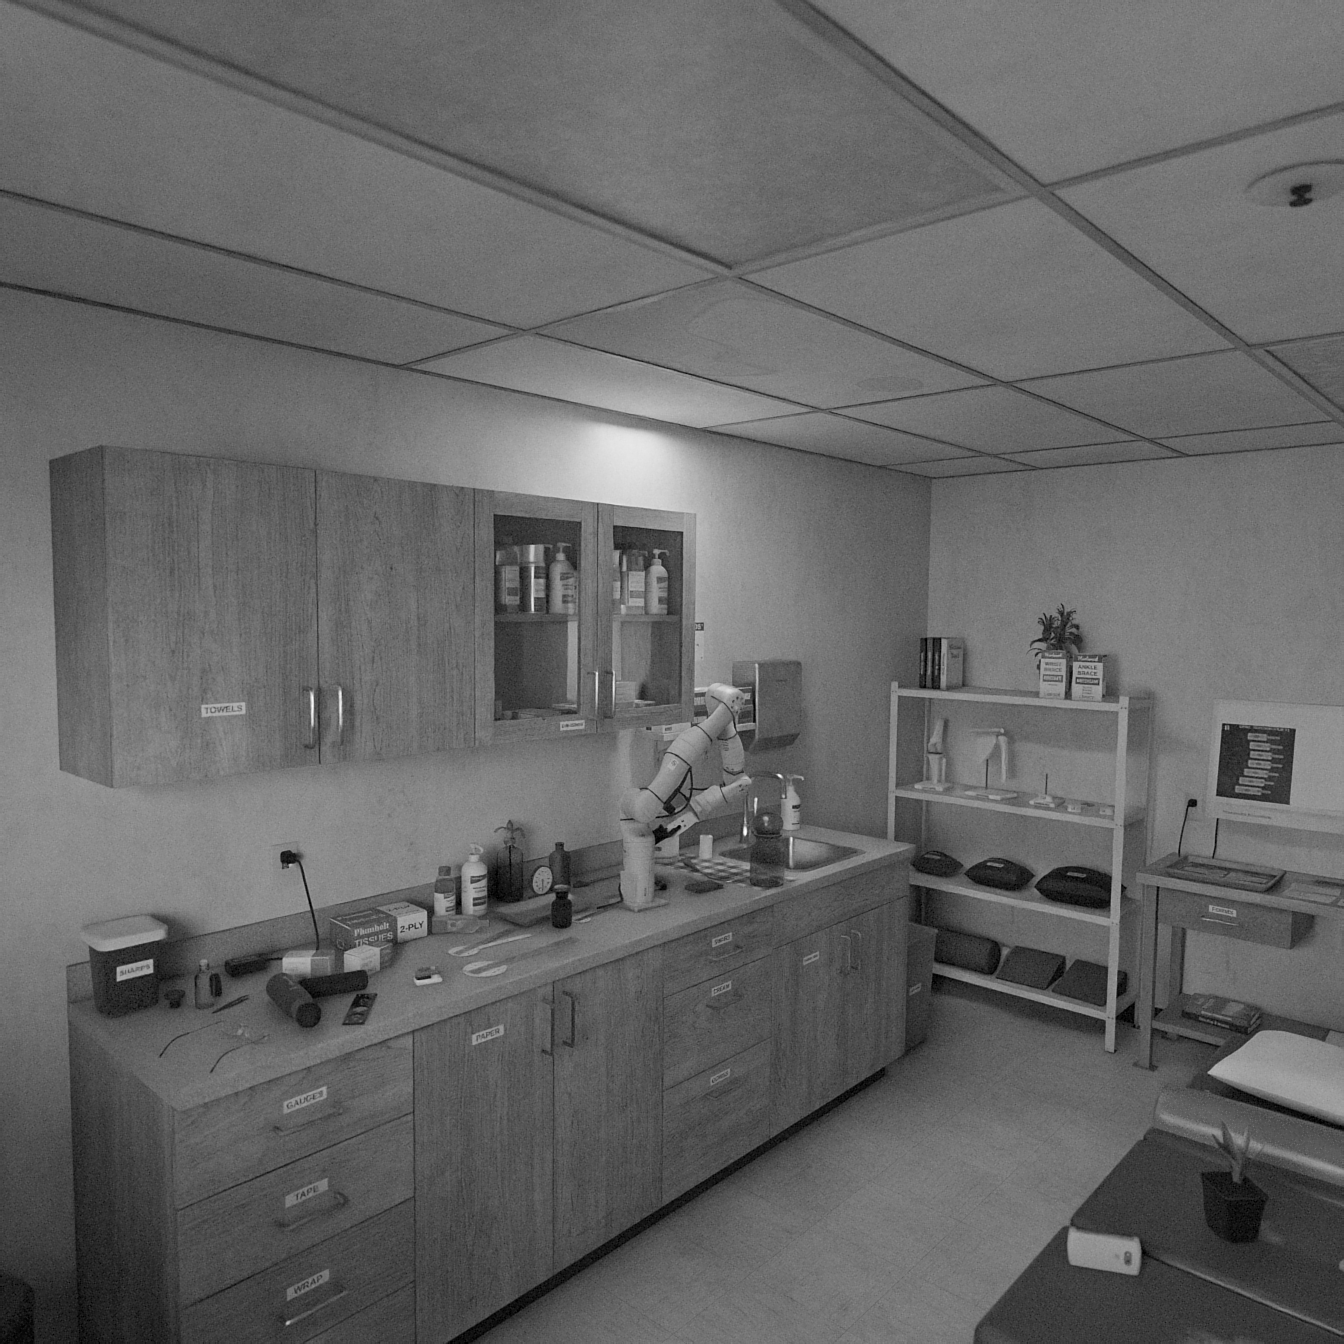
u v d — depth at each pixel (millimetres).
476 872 2818
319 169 1491
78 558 2026
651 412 3322
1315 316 2182
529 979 2394
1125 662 4328
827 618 4303
